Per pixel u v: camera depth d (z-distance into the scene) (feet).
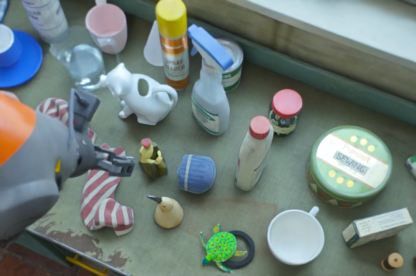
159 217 3.316
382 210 3.471
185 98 3.768
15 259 6.311
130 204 3.464
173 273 3.297
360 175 3.327
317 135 3.671
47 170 1.855
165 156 3.597
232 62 2.884
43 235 3.378
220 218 3.436
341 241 3.388
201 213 3.447
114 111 3.721
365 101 3.696
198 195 3.494
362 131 3.445
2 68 3.777
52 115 3.582
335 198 3.353
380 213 3.463
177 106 3.743
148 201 3.474
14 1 4.055
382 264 3.322
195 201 3.478
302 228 3.344
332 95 3.791
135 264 3.316
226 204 3.473
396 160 3.606
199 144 3.634
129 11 4.001
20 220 1.808
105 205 3.341
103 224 3.279
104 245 3.359
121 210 3.333
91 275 6.250
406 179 3.554
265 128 2.856
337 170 3.338
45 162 1.844
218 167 3.571
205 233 3.397
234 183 3.529
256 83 3.822
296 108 3.387
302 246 3.341
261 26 3.588
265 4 3.265
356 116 3.729
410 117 3.641
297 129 3.686
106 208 3.338
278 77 3.842
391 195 3.511
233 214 3.447
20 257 6.330
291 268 3.319
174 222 3.347
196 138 3.651
